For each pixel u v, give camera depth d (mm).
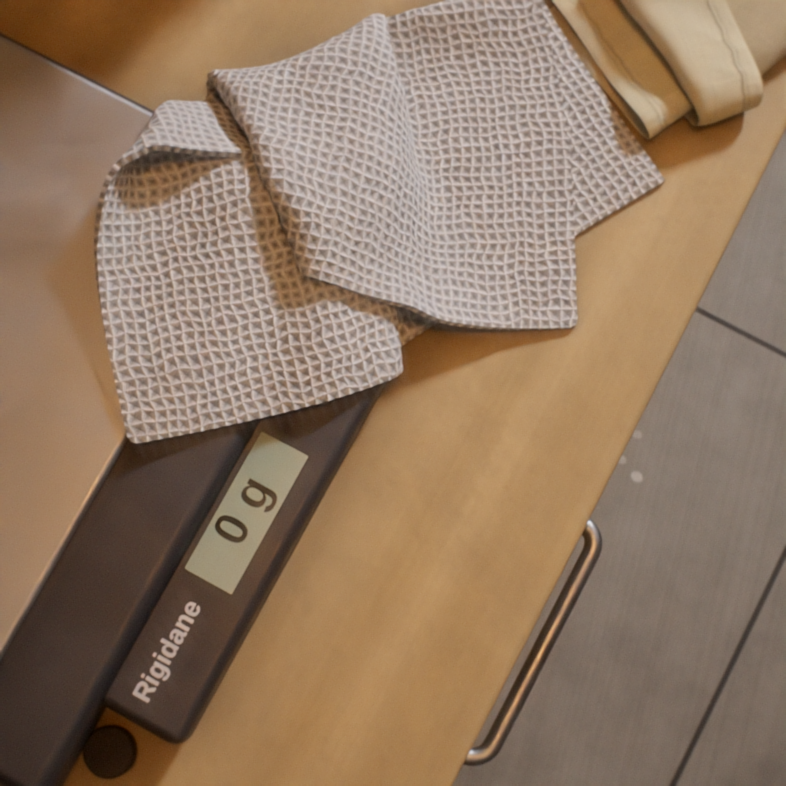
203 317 553
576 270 610
